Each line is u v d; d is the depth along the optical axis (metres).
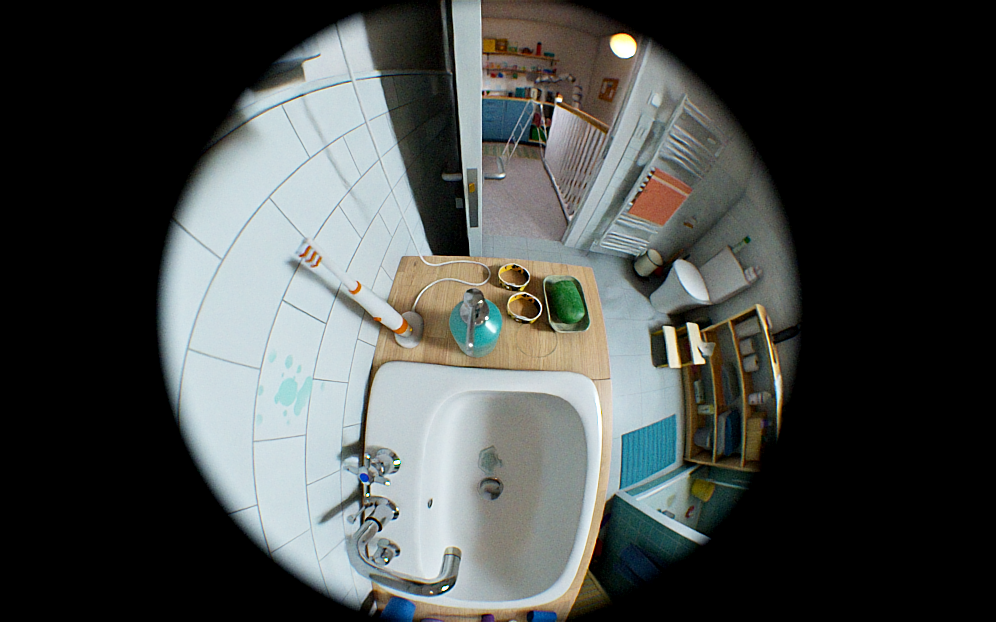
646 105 0.354
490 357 0.312
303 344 0.155
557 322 0.330
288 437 0.111
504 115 2.094
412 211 0.428
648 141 0.523
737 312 0.617
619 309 1.258
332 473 0.158
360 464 0.226
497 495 0.281
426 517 0.204
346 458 0.197
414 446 0.234
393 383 0.274
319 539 0.078
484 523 0.262
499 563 0.186
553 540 0.192
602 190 0.935
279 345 0.122
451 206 0.860
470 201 0.377
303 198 0.127
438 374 0.282
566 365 0.304
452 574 0.076
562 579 0.103
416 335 0.311
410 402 0.263
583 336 0.324
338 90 0.094
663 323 1.200
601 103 1.434
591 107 1.703
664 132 0.403
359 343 0.270
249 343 0.087
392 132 0.247
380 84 0.151
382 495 0.193
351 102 0.125
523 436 0.351
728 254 0.663
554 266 0.389
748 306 0.512
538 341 0.323
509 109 1.982
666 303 1.110
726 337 0.714
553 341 0.322
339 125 0.129
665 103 0.287
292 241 0.128
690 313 1.140
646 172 0.647
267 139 0.056
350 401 0.235
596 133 0.894
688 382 0.914
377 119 0.191
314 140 0.107
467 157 0.278
